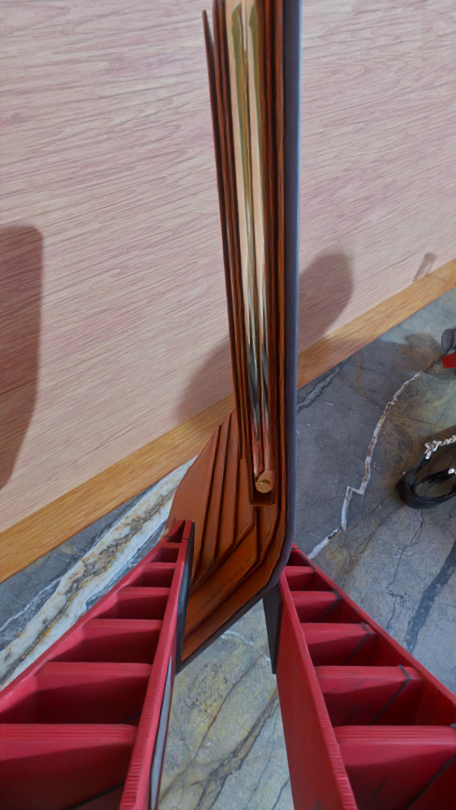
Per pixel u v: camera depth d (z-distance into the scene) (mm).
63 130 159
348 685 57
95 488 363
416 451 388
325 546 330
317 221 311
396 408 421
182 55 167
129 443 370
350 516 347
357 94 245
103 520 342
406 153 323
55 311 216
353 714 58
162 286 254
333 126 251
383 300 534
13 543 331
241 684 272
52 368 244
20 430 264
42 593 306
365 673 57
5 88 139
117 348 268
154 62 162
